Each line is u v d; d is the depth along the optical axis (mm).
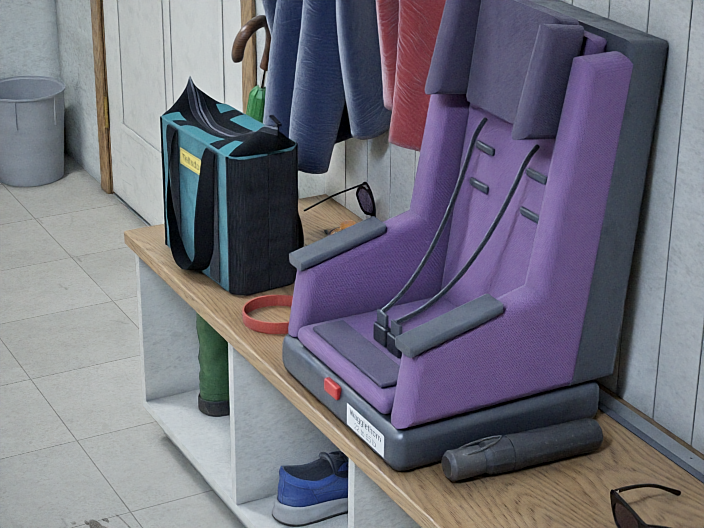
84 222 4334
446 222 2414
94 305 3841
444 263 2558
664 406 2361
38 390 3437
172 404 3199
